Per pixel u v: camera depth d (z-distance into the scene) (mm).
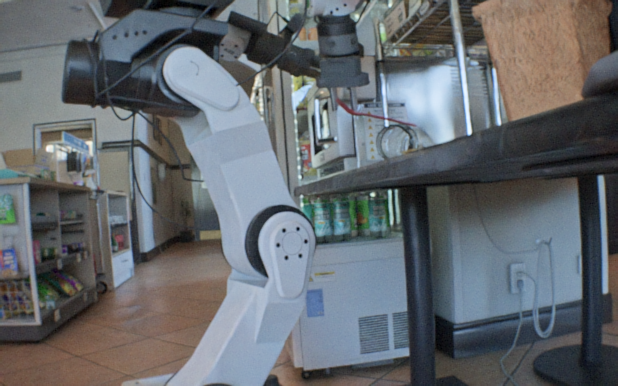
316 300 1783
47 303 2678
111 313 3187
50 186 2761
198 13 857
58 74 6491
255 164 908
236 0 5785
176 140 10852
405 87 1363
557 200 1975
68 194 3531
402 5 1160
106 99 785
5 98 6342
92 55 744
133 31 784
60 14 5401
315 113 1372
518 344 1907
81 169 4378
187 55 811
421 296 1358
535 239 1951
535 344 1886
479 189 1910
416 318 1362
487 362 1764
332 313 1792
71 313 2944
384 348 1822
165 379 923
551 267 1919
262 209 908
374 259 1821
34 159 3982
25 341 2407
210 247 8695
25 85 6400
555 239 1969
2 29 5463
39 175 2949
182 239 10463
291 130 1783
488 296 1907
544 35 468
